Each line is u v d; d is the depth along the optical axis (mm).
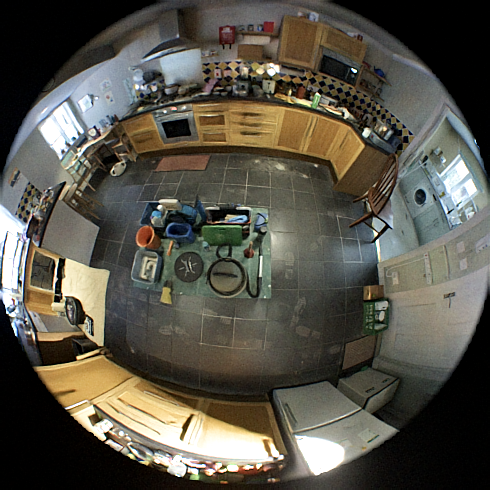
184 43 497
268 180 1830
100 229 1510
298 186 1815
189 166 1904
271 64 995
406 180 1803
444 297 358
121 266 1348
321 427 273
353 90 1005
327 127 1347
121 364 841
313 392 735
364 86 855
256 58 867
